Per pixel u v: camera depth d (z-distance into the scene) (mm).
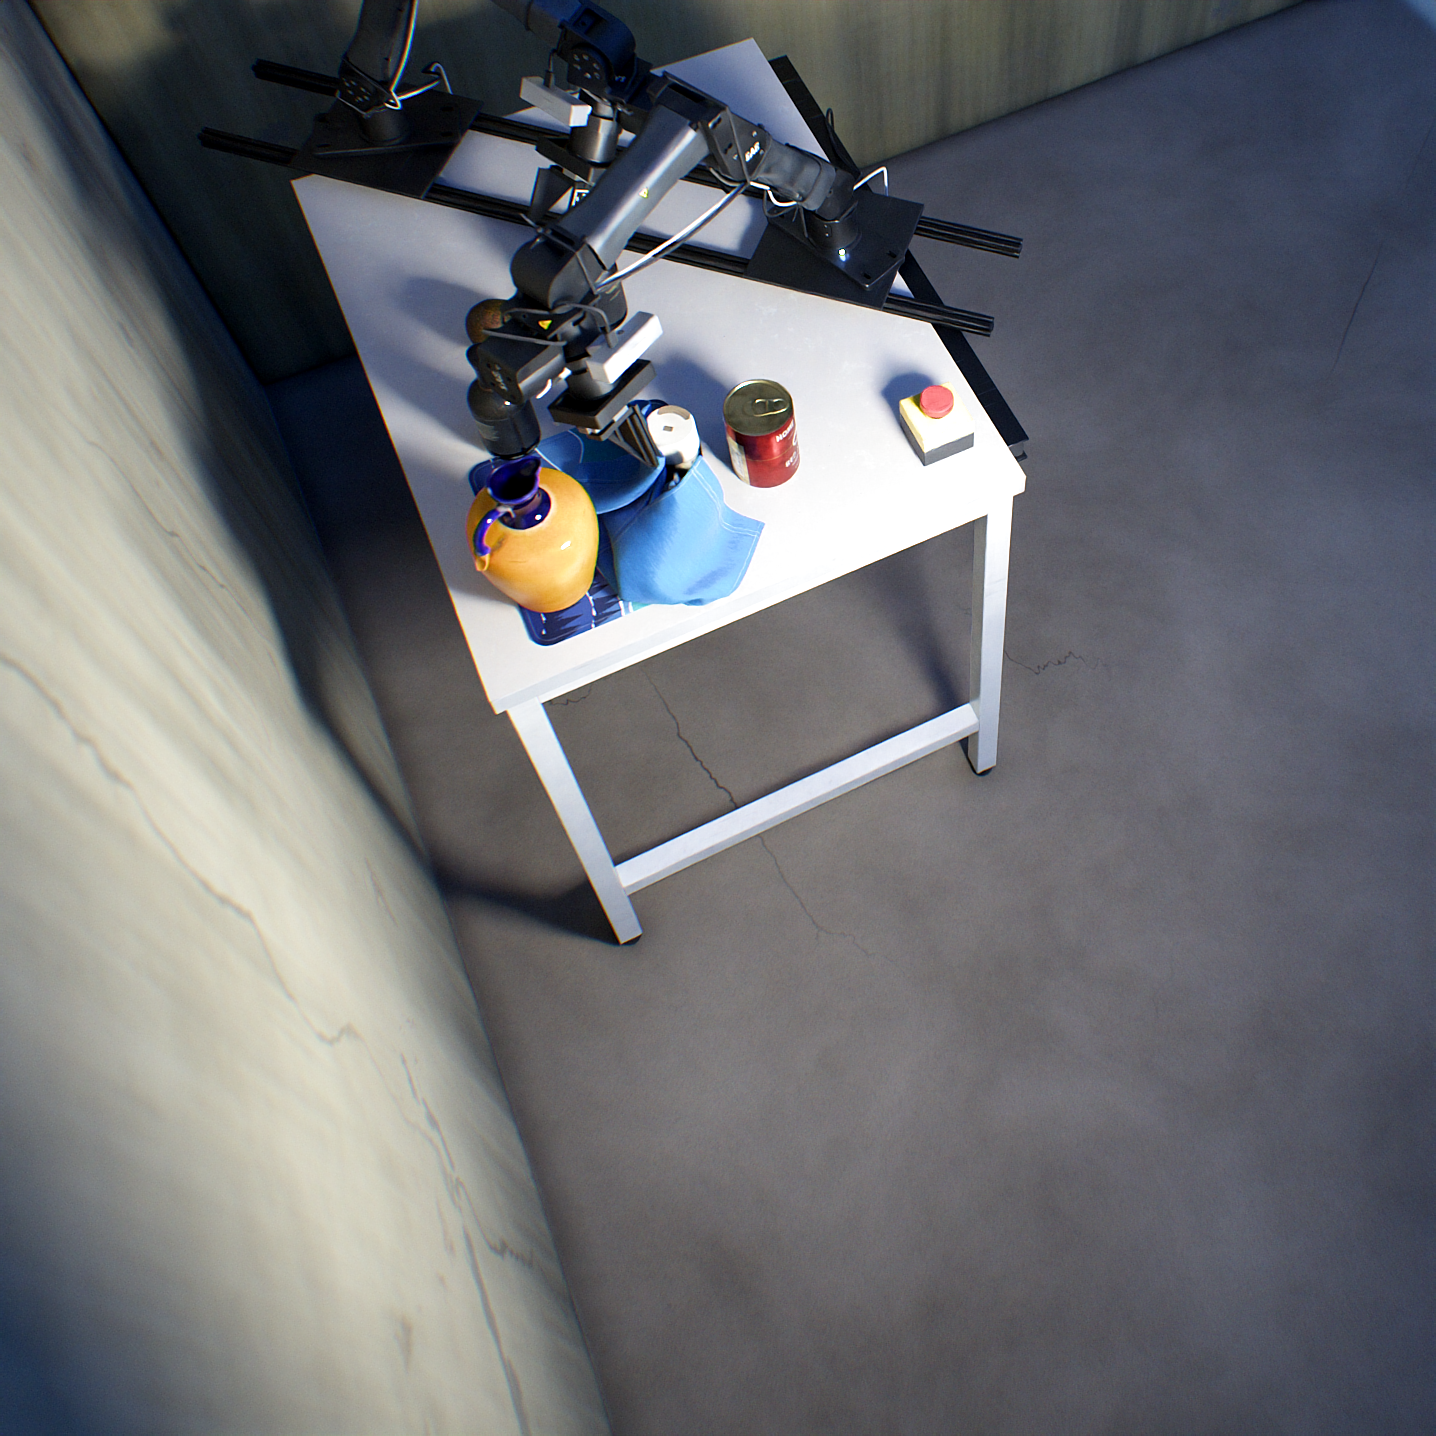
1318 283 3275
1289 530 2948
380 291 2114
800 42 3092
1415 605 2863
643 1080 2416
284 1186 1132
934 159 3465
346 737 2247
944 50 3291
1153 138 3502
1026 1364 2224
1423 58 3638
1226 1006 2477
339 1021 1492
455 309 2099
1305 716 2743
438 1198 1622
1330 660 2802
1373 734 2726
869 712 2741
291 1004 1344
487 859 2600
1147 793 2663
